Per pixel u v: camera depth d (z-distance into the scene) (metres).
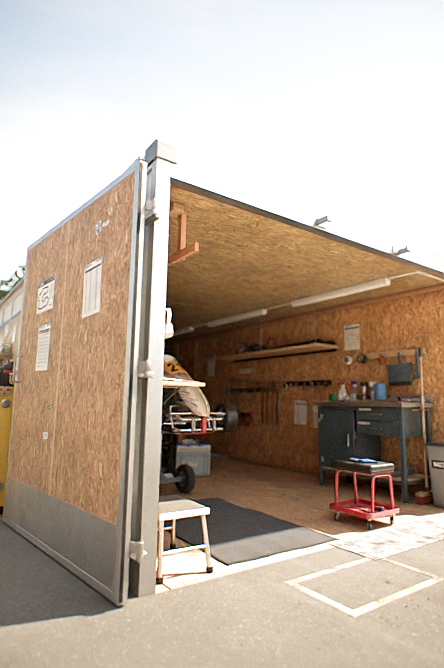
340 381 4.835
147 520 1.923
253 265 3.673
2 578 2.037
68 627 1.607
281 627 1.632
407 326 4.411
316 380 5.328
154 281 2.086
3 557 2.308
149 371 1.936
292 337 5.739
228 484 4.487
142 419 2.008
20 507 2.725
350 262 3.554
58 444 2.394
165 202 2.176
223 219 2.762
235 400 6.601
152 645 1.497
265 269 3.777
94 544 1.958
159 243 2.127
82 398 2.231
